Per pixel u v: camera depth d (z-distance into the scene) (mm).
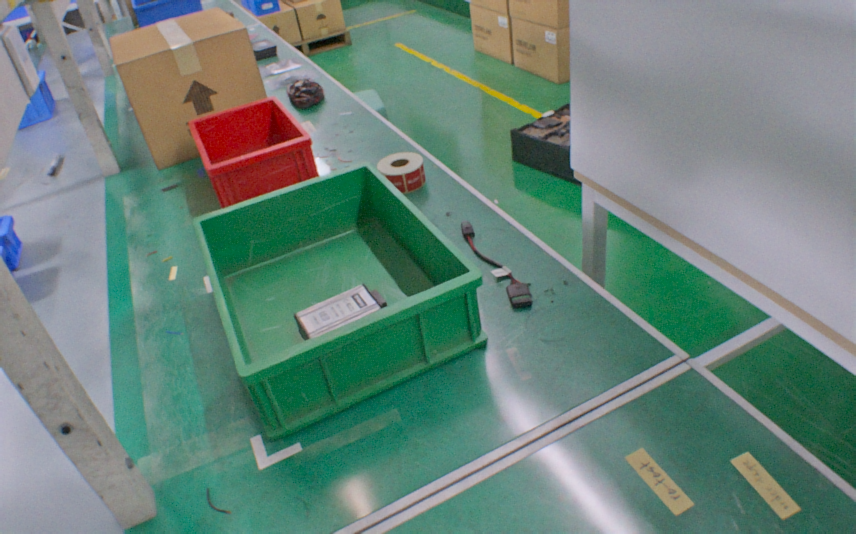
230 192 1137
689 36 692
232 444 715
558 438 661
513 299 843
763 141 649
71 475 704
